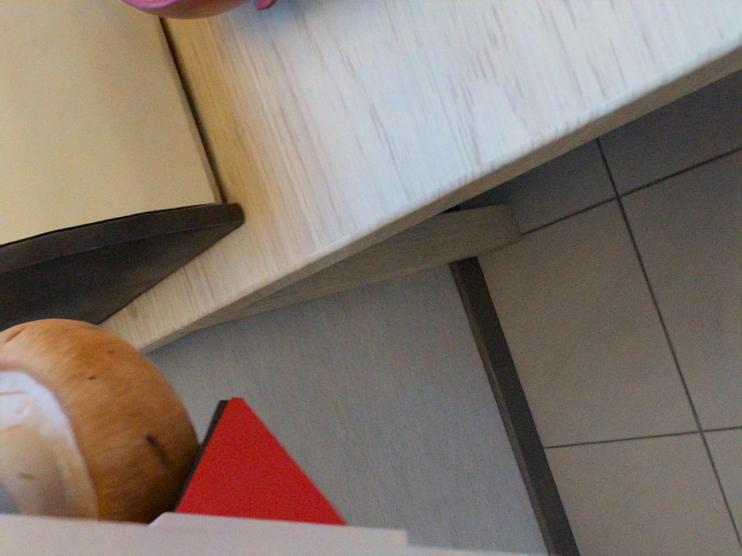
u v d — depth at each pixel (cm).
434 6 17.3
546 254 90.0
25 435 8.3
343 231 21.6
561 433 94.4
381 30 18.7
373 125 19.7
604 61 14.6
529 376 96.2
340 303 76.5
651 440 85.1
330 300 75.4
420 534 75.7
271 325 68.3
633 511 89.0
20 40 22.3
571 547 95.1
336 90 20.5
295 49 21.4
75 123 22.5
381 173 19.9
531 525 92.0
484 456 88.4
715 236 74.6
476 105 17.1
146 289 31.5
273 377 66.7
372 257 67.4
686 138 74.6
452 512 80.7
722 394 77.7
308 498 7.1
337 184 21.3
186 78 26.1
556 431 94.9
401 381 80.5
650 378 83.4
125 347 9.3
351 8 19.4
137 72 24.2
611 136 80.5
